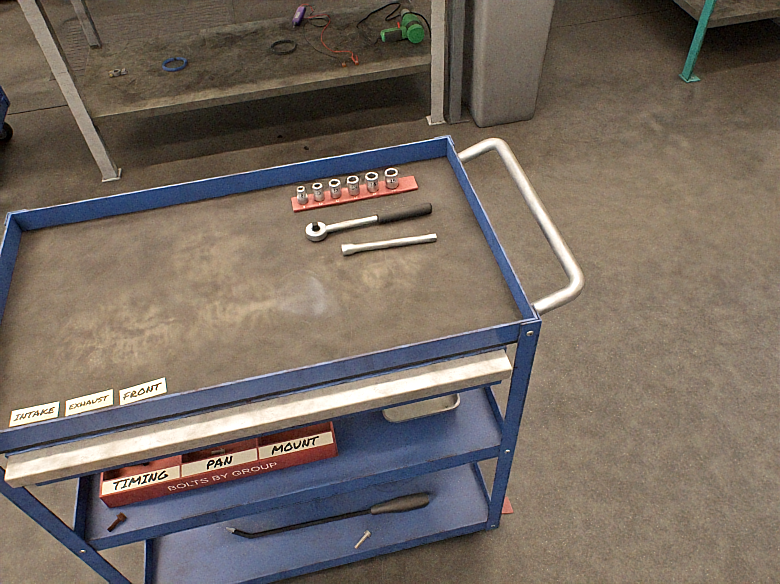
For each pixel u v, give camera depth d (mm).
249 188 1117
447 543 1516
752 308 1934
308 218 1067
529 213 2257
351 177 1080
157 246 1039
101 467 819
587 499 1570
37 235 1071
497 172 2415
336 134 2624
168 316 940
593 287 2018
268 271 991
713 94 2687
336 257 1004
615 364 1825
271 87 2378
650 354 1842
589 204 2274
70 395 857
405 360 858
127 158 2583
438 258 992
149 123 2741
